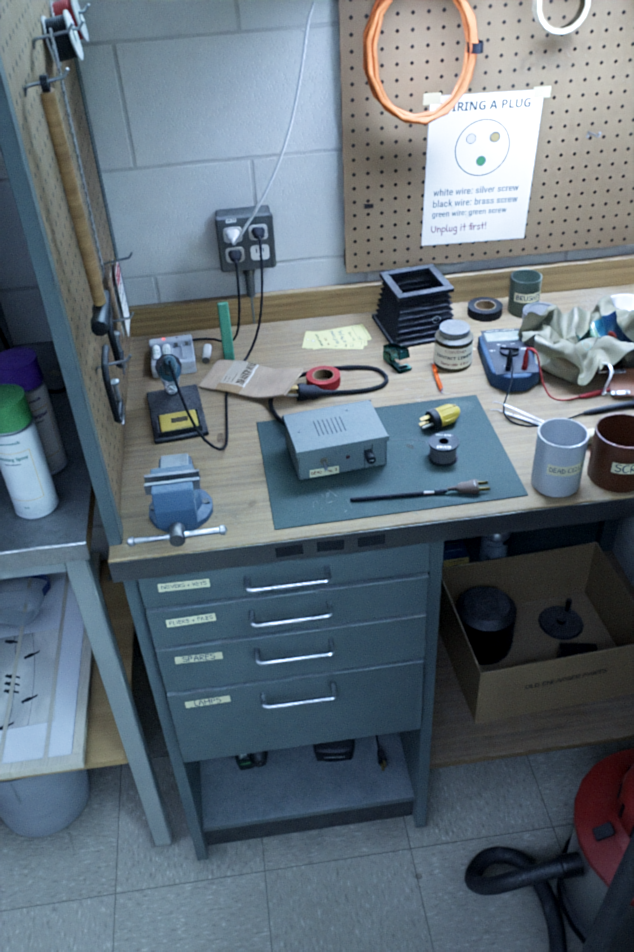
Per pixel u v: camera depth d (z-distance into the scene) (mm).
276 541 1251
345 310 1735
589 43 1475
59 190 1091
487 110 1522
